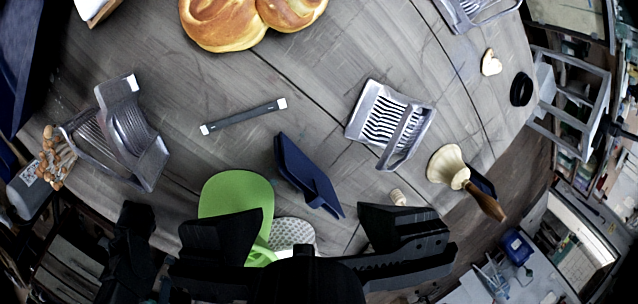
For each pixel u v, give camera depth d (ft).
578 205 6.215
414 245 0.345
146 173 0.663
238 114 0.859
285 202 1.123
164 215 1.020
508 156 5.497
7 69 0.368
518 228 8.900
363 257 0.346
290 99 0.893
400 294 8.279
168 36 0.679
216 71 0.783
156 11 0.623
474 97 1.075
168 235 1.092
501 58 0.998
